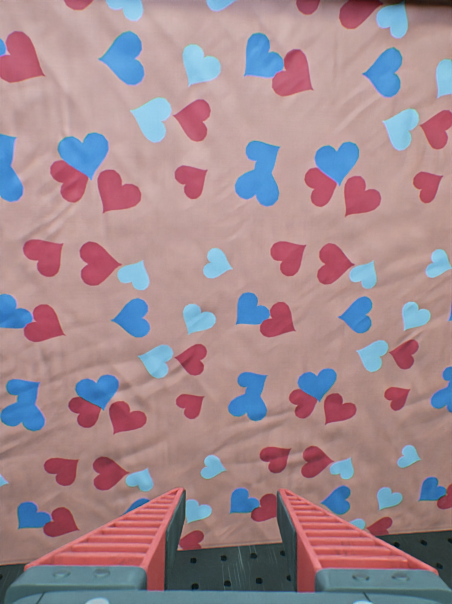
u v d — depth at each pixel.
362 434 0.792
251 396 0.745
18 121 0.593
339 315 0.724
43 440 0.721
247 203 0.658
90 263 0.654
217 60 0.601
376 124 0.649
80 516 0.768
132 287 0.671
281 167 0.650
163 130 0.617
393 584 0.131
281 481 0.798
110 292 0.669
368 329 0.738
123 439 0.738
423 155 0.670
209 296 0.689
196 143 0.627
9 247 0.634
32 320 0.666
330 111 0.637
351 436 0.790
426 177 0.680
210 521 0.803
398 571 0.139
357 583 0.131
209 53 0.598
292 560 0.181
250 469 0.784
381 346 0.749
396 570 0.139
